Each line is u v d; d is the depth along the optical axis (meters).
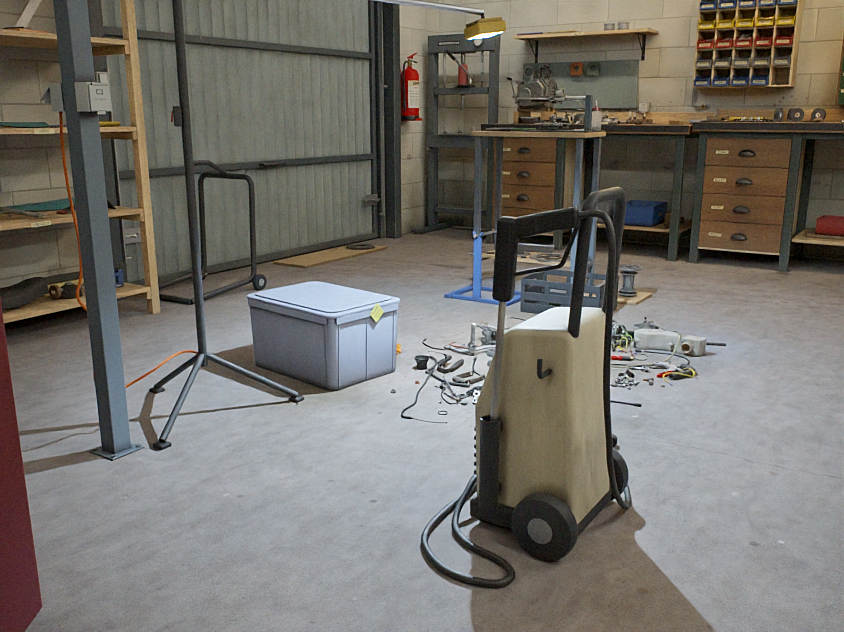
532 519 1.754
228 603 1.620
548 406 1.745
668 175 5.846
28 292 3.482
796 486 2.123
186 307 4.090
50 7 3.814
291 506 2.019
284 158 5.361
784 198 4.896
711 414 2.630
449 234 6.532
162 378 2.996
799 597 1.637
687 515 1.971
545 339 1.714
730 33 5.420
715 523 1.933
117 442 2.320
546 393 1.740
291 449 2.362
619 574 1.720
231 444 2.398
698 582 1.690
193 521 1.946
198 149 4.747
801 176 5.292
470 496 2.071
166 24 4.441
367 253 5.644
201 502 2.041
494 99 6.164
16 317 3.359
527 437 1.790
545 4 6.077
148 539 1.864
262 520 1.950
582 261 1.646
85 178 2.122
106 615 1.582
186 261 4.784
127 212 3.747
